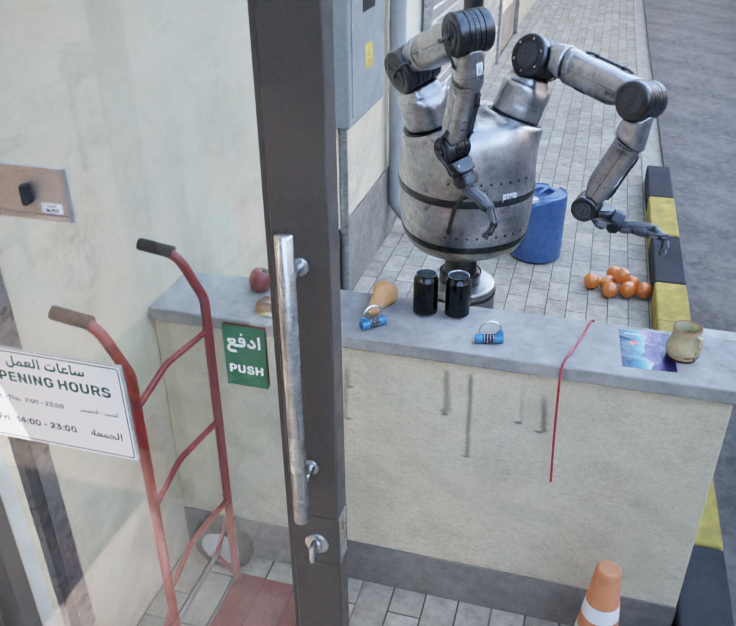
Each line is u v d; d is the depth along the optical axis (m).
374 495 2.281
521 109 2.074
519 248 4.378
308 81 0.956
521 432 2.030
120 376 1.315
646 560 2.127
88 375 1.334
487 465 2.114
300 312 1.128
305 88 0.961
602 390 1.905
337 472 1.267
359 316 2.088
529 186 2.125
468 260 2.184
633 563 2.145
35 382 1.378
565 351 1.936
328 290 1.096
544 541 2.192
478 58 1.710
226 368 1.243
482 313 2.100
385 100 4.304
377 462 2.215
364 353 2.041
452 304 2.046
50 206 1.172
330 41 0.955
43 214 1.183
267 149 1.015
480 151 2.011
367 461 2.223
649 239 4.512
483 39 1.681
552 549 2.199
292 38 0.935
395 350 1.986
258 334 1.192
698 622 2.175
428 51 1.832
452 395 2.032
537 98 2.069
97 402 1.361
